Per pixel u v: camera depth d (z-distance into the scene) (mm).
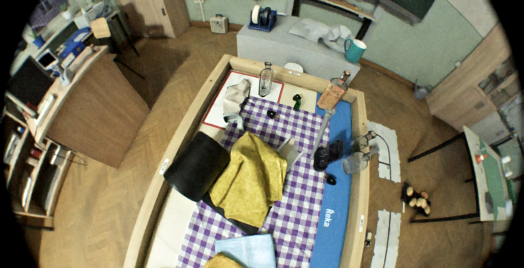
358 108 559
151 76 1507
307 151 508
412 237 915
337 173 480
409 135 1408
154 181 385
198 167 342
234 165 372
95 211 831
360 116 542
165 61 1628
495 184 419
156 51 1725
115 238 779
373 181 1150
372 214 1024
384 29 1346
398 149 1311
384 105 1565
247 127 532
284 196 439
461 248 760
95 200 871
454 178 1188
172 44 1797
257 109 569
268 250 355
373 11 1216
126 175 1016
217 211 403
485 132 1059
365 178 434
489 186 413
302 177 468
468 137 588
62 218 695
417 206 1018
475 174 479
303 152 505
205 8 1752
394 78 1827
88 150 710
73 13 803
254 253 358
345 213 422
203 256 346
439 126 1553
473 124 1249
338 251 370
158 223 369
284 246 375
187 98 1390
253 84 623
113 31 1467
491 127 928
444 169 1240
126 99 979
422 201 980
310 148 514
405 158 1271
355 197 424
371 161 1233
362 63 1859
